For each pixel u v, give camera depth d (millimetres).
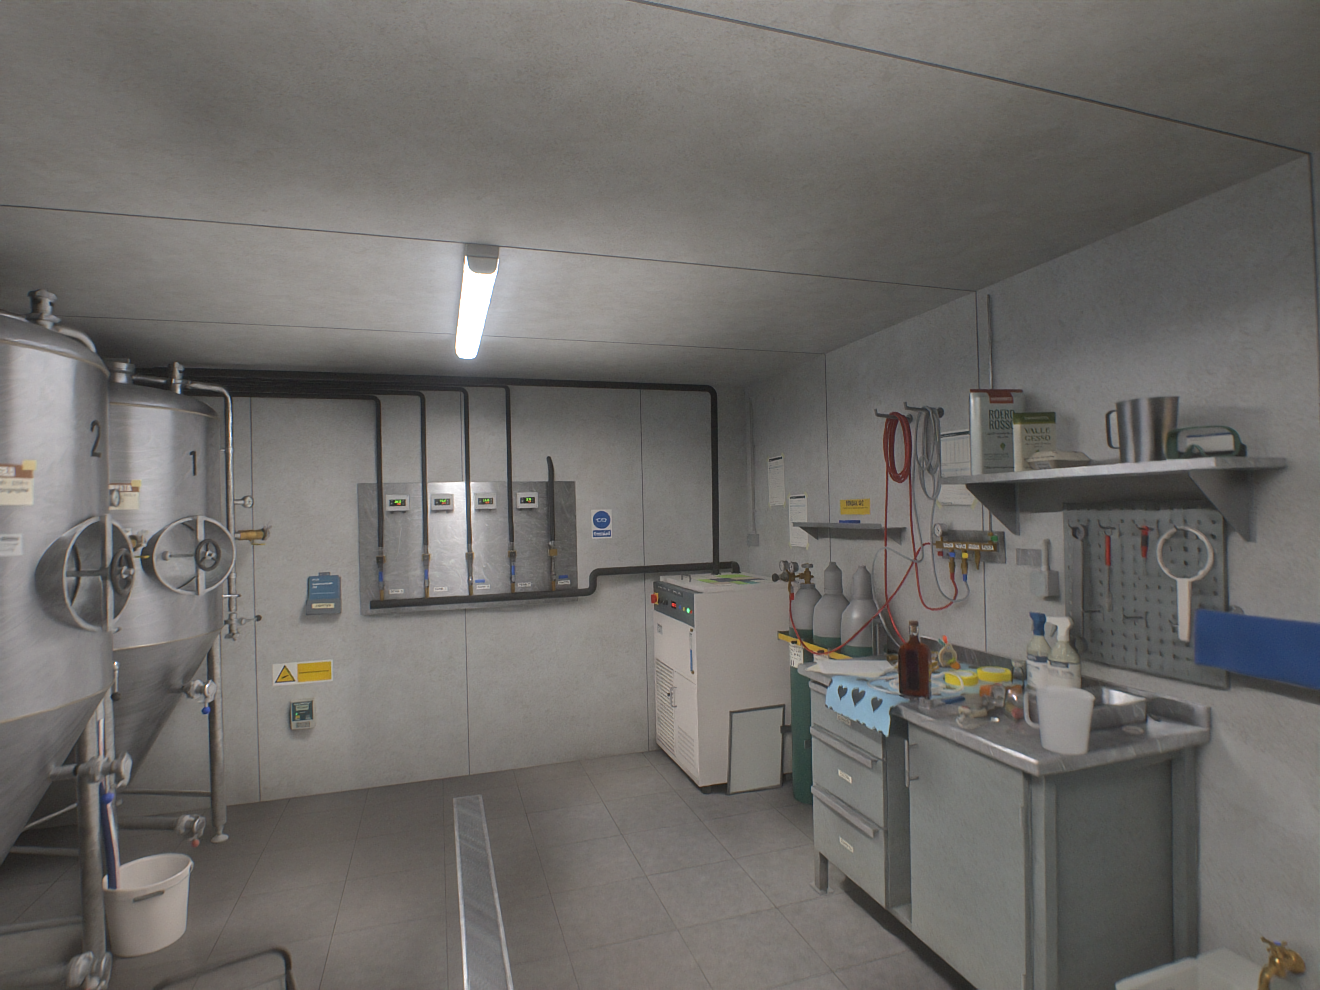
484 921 2599
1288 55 1246
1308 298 1627
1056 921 1711
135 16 1086
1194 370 1887
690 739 3788
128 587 2079
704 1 1099
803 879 2839
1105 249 2133
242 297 2510
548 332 3128
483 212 1861
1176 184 1771
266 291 2453
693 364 3898
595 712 4322
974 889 1905
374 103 1350
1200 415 1875
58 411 1883
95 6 1060
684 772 4044
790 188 1765
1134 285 2046
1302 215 1632
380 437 3914
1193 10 1130
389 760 3946
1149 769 1875
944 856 2019
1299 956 1635
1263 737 1738
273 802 3722
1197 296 1874
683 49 1216
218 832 3276
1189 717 1898
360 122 1414
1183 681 1932
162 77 1243
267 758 3752
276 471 3787
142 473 2782
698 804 3598
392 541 3961
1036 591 2349
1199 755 1892
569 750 4268
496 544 4142
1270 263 1702
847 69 1281
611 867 2975
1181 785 1869
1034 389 2406
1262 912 1741
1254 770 1759
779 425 4212
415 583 3997
